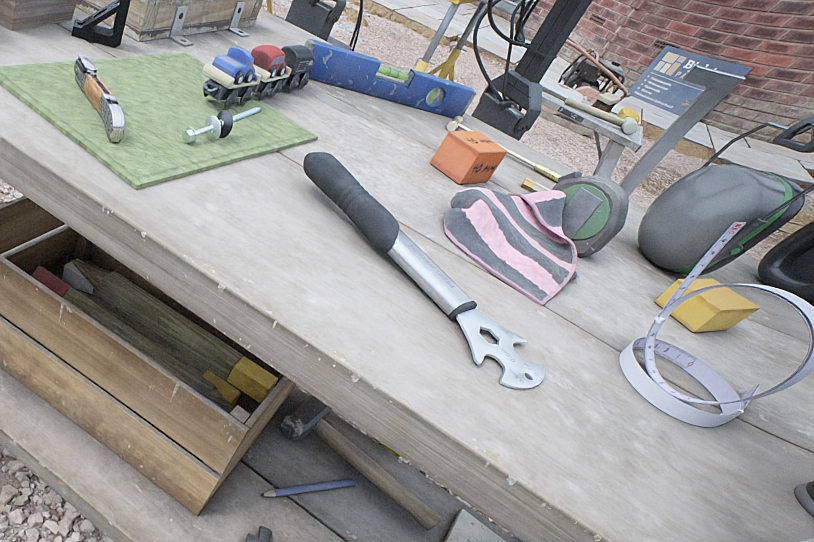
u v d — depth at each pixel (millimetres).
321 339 383
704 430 438
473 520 993
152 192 455
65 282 1025
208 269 403
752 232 598
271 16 959
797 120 5959
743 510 381
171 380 762
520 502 347
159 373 767
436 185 635
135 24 680
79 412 895
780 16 5780
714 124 6177
